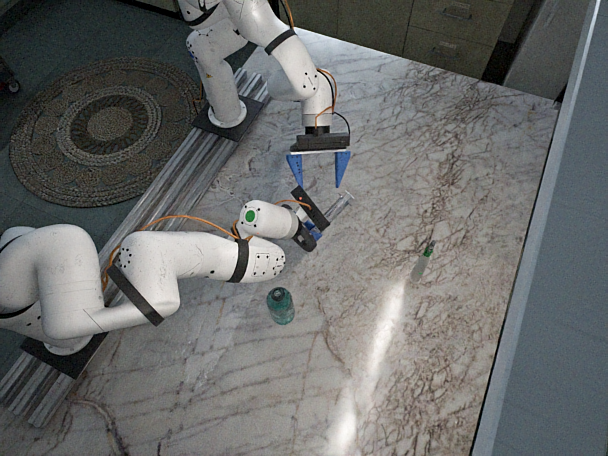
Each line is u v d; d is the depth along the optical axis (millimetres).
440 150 1336
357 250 1183
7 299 651
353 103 1442
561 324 161
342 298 1118
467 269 1145
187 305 1124
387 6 2229
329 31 2521
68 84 2788
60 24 3095
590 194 188
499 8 1994
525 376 153
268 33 874
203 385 1028
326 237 1205
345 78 1499
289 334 1078
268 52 880
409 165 1313
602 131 204
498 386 155
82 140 2574
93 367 1057
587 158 197
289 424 981
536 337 160
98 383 1038
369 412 987
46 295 616
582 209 184
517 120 1382
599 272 171
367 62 1533
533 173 1283
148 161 2478
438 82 1474
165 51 2925
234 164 1337
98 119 2641
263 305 1117
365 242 1193
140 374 1045
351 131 1385
